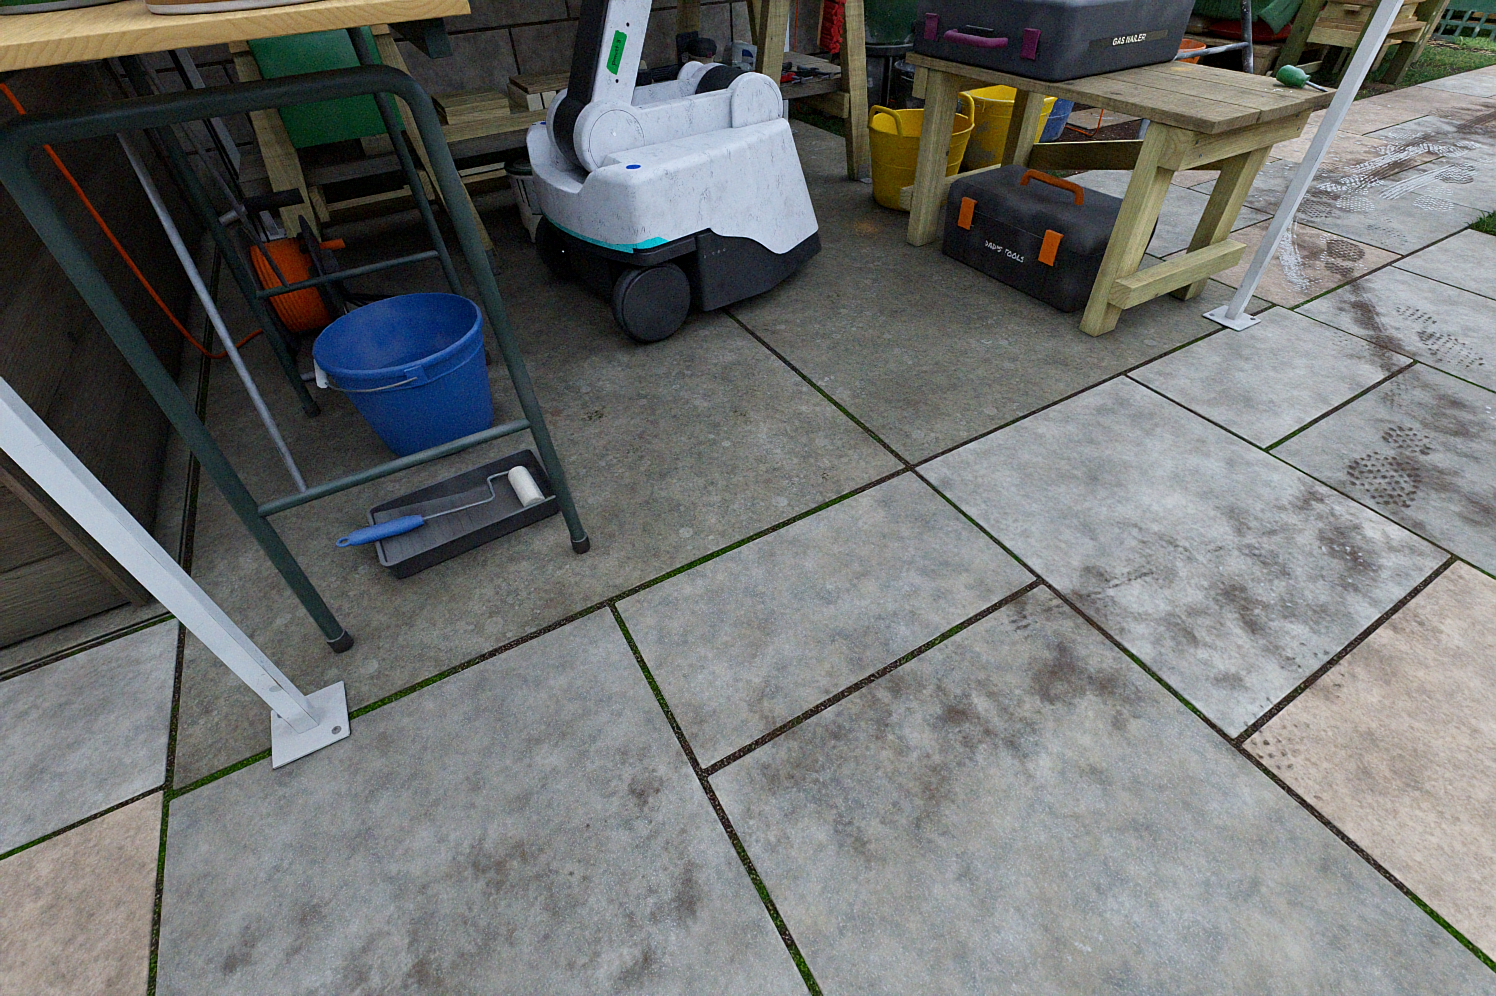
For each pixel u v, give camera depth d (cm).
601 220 132.4
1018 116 178.6
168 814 75.7
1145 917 64.9
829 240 191.4
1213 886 66.7
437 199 216.4
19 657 91.6
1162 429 121.8
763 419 128.1
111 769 79.6
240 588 100.5
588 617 94.5
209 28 45.8
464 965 63.8
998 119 212.9
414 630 93.7
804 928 65.4
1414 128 259.9
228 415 135.4
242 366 71.1
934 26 151.1
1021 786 74.9
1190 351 141.3
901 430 124.2
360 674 88.6
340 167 157.4
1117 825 71.4
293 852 72.0
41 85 133.6
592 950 64.5
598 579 99.6
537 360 147.2
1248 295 145.5
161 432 126.6
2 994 62.7
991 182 166.3
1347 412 124.1
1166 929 64.1
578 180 146.0
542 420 86.2
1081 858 69.1
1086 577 96.8
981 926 64.9
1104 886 67.1
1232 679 83.7
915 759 77.7
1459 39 386.2
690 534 105.9
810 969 62.9
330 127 144.0
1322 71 335.9
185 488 117.9
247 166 158.8
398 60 147.1
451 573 101.4
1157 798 73.3
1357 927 63.4
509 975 63.1
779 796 75.1
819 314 158.6
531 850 71.5
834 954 63.7
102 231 135.9
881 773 76.6
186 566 104.7
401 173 237.3
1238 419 123.3
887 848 70.6
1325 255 175.0
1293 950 62.3
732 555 102.4
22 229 105.4
